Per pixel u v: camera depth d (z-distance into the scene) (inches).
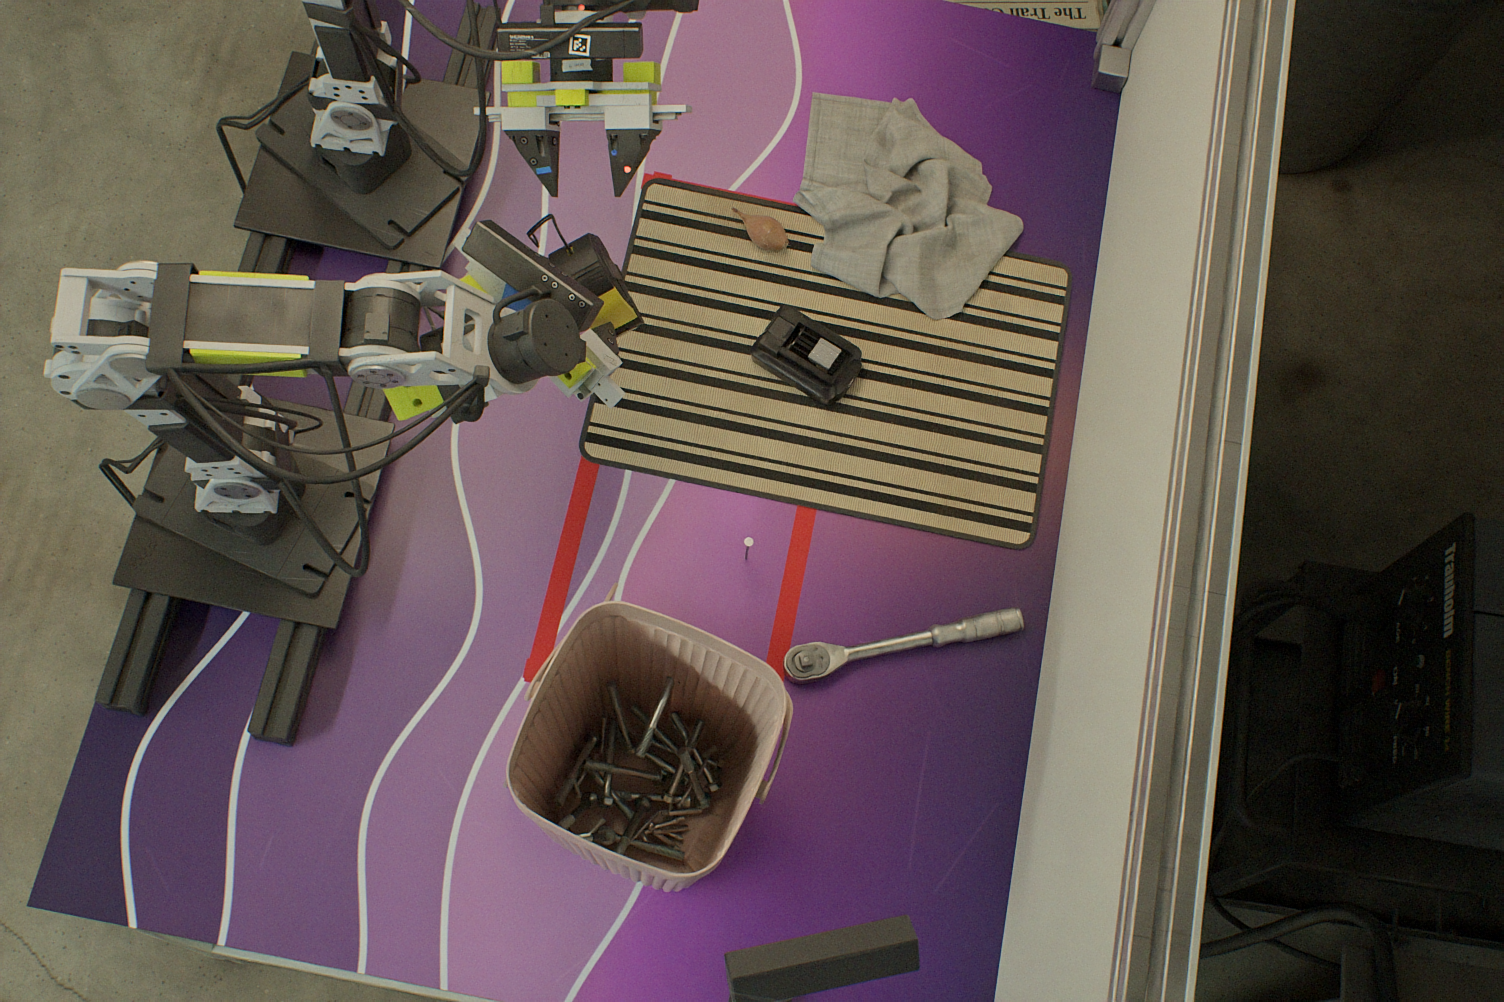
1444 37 99.81
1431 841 80.79
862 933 44.15
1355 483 108.25
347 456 54.05
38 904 65.49
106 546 100.30
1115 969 44.30
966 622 71.20
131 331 54.49
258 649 69.44
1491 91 119.02
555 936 66.67
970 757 70.37
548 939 66.61
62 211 107.14
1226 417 48.64
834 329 76.15
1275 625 104.65
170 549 68.64
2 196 107.14
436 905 66.69
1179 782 45.37
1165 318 61.80
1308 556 106.33
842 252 76.23
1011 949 65.95
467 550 71.53
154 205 107.79
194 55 111.57
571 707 64.30
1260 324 49.72
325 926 66.09
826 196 77.13
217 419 60.42
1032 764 69.38
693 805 68.63
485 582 71.14
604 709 69.05
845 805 69.29
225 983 92.85
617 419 73.88
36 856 94.23
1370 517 107.56
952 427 75.04
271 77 111.50
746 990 43.37
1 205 106.94
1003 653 71.96
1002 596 72.80
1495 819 73.39
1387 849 80.49
